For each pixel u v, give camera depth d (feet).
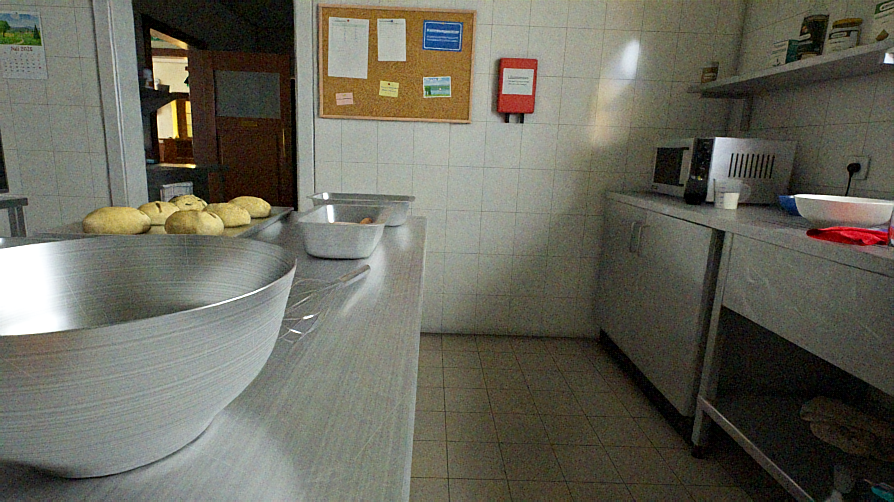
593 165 8.451
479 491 4.894
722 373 5.578
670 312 6.061
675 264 5.980
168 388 0.748
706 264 5.320
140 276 1.252
